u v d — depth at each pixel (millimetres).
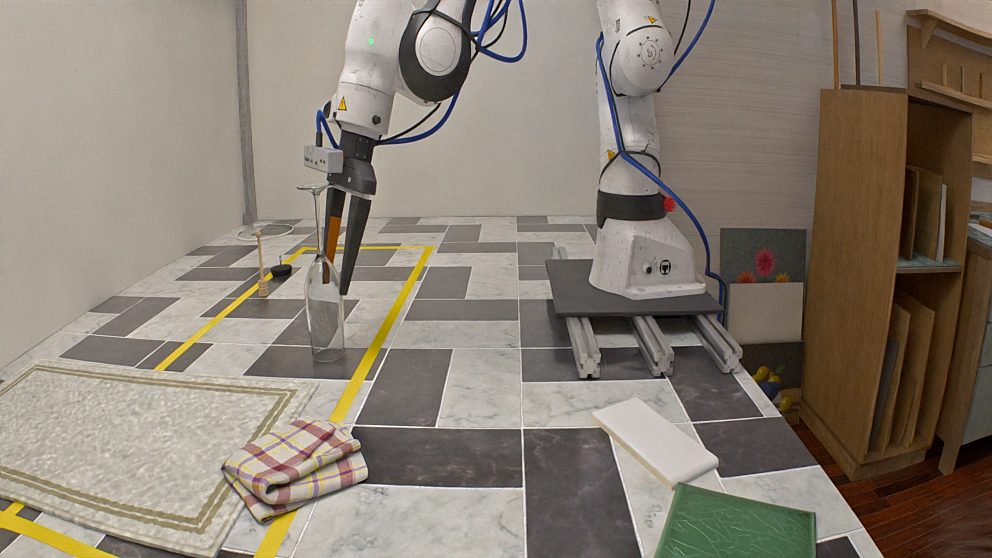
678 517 465
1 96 668
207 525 450
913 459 1858
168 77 1262
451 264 1263
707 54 2165
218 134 1553
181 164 1350
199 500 481
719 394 684
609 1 841
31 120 758
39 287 801
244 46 1642
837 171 2049
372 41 739
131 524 430
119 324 907
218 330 897
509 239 1479
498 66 1673
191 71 1376
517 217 1749
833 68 2153
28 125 750
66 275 890
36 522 395
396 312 981
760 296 2302
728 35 2145
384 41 746
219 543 431
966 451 1813
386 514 492
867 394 1807
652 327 814
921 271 1653
